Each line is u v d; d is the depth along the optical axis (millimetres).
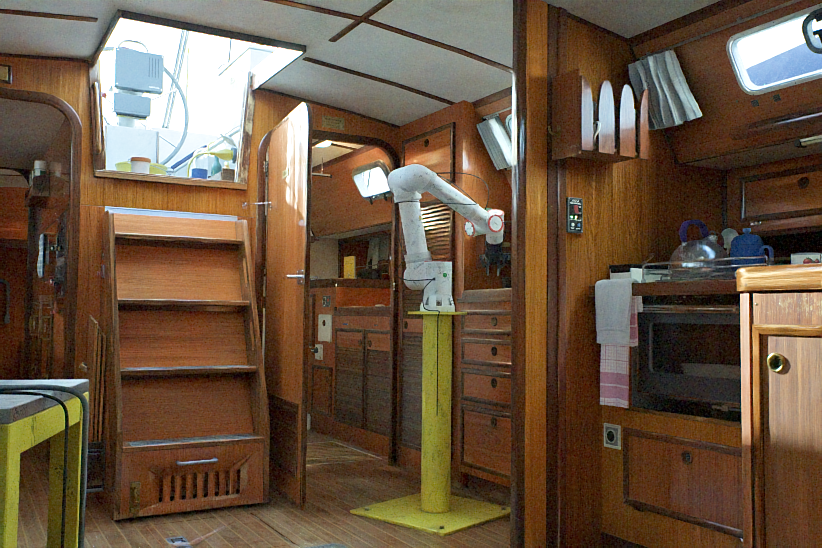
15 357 7571
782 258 3105
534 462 2664
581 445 2782
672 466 2531
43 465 4058
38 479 3871
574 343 2785
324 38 3280
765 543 1782
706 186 3157
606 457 2807
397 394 4318
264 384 3460
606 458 2806
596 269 2850
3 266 7550
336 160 5288
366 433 4805
